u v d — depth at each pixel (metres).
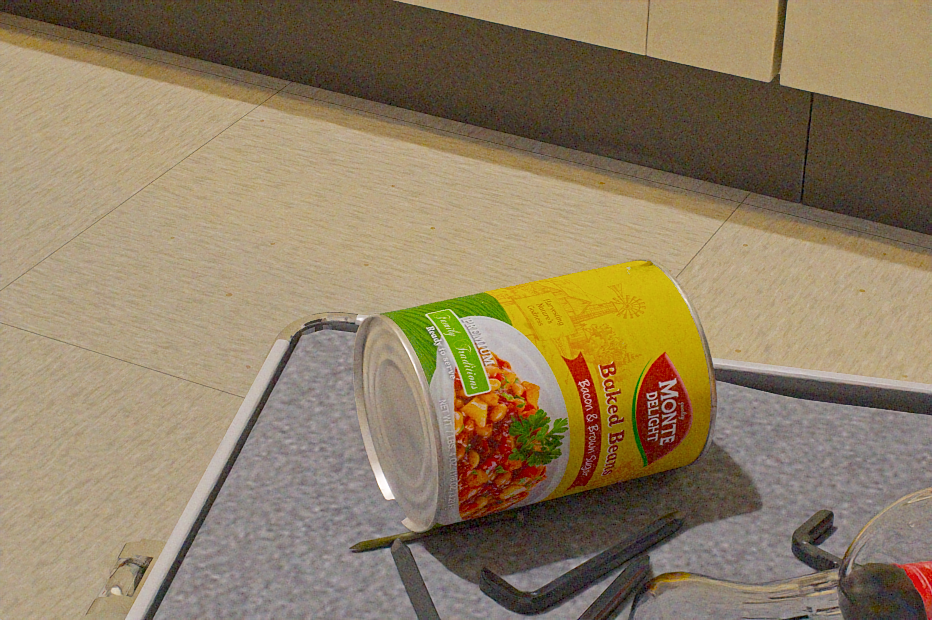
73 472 1.007
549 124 1.296
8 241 1.191
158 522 0.975
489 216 1.224
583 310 0.730
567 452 0.720
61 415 1.047
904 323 1.132
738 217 1.228
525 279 1.165
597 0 1.163
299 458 0.778
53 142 1.295
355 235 1.203
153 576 0.716
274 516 0.748
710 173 1.260
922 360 1.101
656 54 1.162
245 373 1.081
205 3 1.374
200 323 1.121
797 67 1.127
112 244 1.190
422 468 0.724
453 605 0.708
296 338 0.851
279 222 1.215
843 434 0.797
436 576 0.721
